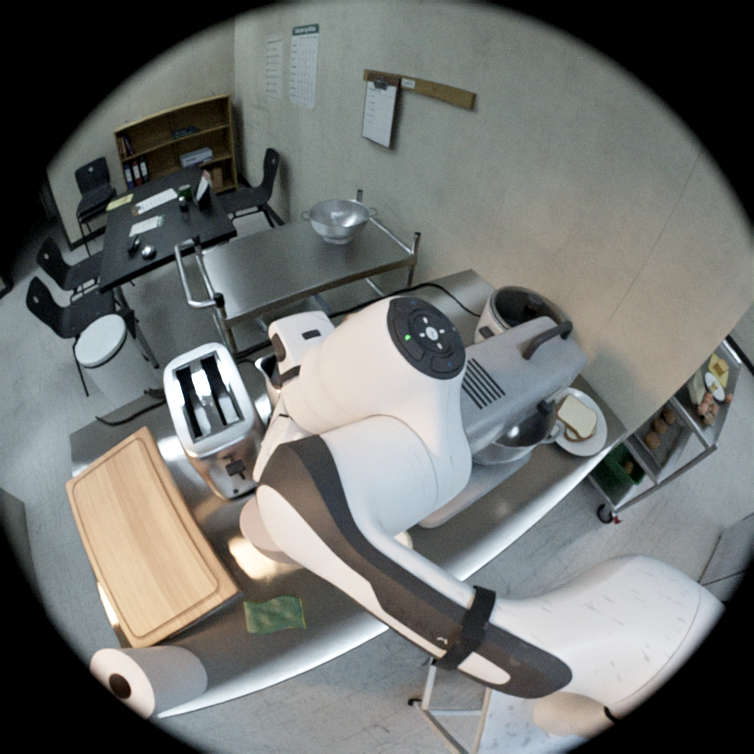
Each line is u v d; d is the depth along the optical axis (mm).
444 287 1132
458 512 698
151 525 587
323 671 1160
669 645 114
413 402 256
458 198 1103
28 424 1553
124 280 1339
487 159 910
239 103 2561
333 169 1708
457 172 1042
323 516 202
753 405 2362
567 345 572
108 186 2378
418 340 241
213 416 584
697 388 1059
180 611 502
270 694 1058
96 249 2680
